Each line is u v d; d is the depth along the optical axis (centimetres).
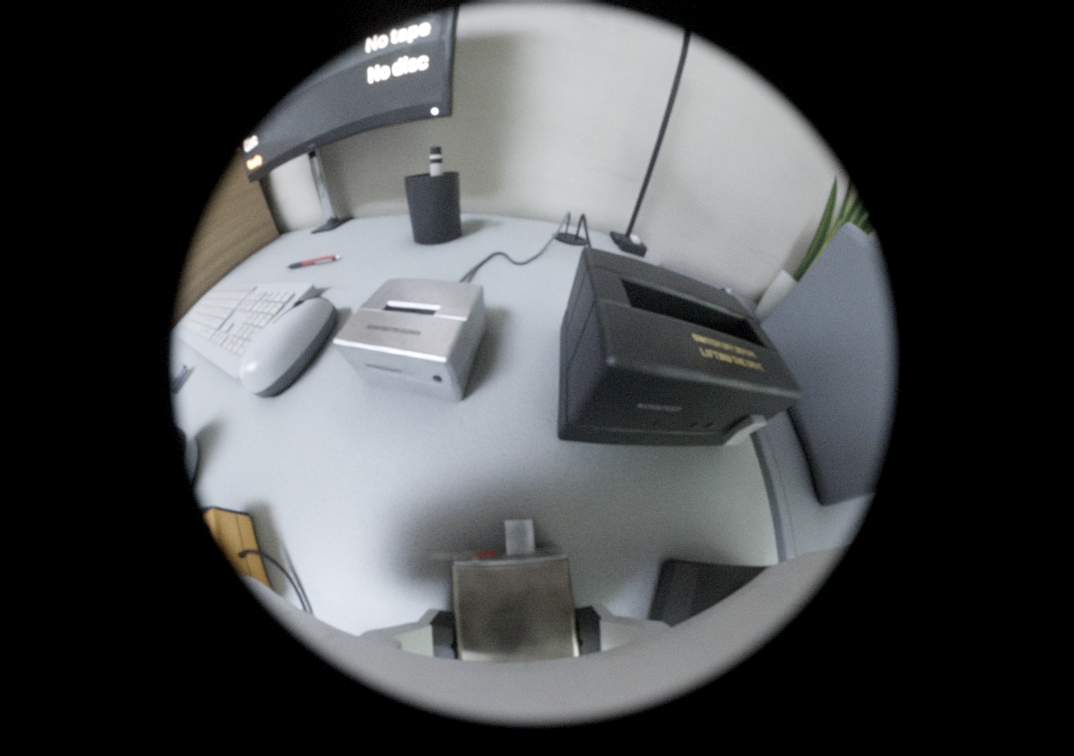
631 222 34.5
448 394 12.0
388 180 33.3
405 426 11.4
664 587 6.2
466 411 12.7
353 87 10.0
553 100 22.2
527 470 10.9
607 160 30.0
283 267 22.5
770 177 21.6
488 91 21.0
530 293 21.3
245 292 14.6
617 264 11.1
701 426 9.6
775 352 8.9
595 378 7.2
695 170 27.2
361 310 11.0
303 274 21.0
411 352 9.6
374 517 7.9
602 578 7.5
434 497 9.3
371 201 36.6
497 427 12.3
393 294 12.2
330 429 10.1
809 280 15.8
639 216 37.8
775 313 22.5
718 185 27.8
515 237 31.5
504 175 34.3
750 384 6.7
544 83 19.8
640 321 7.8
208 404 7.1
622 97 20.0
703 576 5.6
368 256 24.5
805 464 14.3
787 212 25.2
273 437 8.4
